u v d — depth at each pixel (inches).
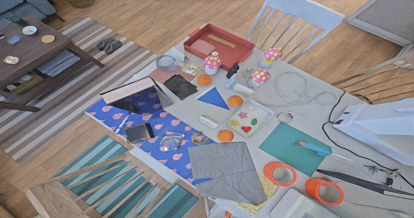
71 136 50.38
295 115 23.47
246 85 24.89
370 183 15.95
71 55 49.25
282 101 24.13
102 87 55.45
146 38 62.24
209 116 23.29
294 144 22.11
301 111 23.67
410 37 59.03
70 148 49.25
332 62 59.78
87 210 17.63
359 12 60.43
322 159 21.53
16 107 46.07
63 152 48.87
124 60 58.87
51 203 15.75
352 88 56.56
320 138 22.48
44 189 16.37
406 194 13.36
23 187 45.80
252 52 26.78
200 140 22.18
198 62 26.07
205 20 65.31
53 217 14.86
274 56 21.99
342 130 22.02
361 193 20.38
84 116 52.30
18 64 39.00
